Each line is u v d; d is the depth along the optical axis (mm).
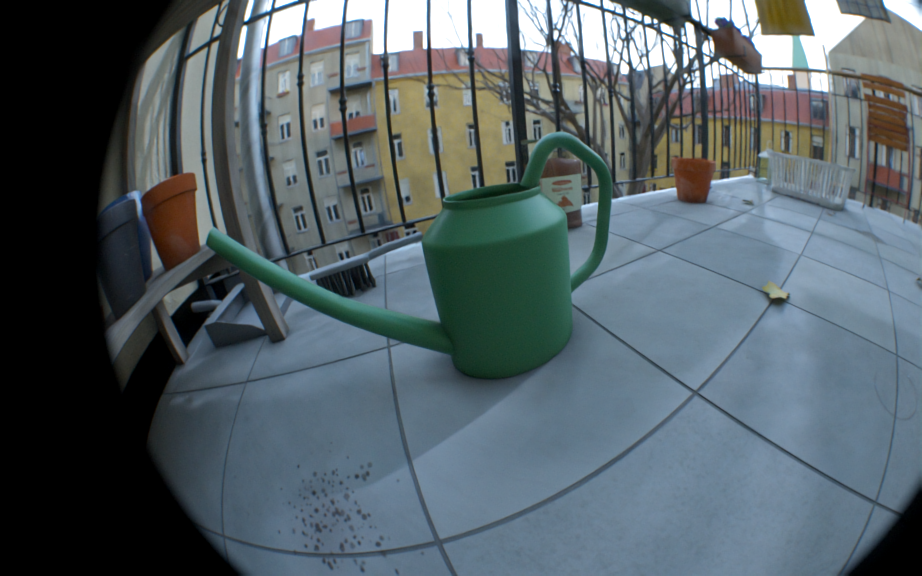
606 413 252
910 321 172
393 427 232
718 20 972
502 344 292
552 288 308
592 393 280
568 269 341
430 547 114
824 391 185
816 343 260
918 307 178
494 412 263
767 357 272
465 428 241
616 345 352
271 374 262
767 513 97
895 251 417
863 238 561
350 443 199
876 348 187
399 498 154
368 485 158
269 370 269
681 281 490
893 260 376
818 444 130
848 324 263
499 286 269
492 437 232
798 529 61
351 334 386
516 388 295
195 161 327
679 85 1080
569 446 219
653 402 256
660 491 158
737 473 149
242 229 271
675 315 396
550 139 317
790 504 91
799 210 919
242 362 263
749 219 822
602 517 146
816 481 95
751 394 229
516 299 281
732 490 135
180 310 231
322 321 415
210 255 198
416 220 698
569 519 147
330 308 214
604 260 606
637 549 111
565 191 766
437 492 168
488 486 179
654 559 98
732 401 229
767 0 1040
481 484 181
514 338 294
